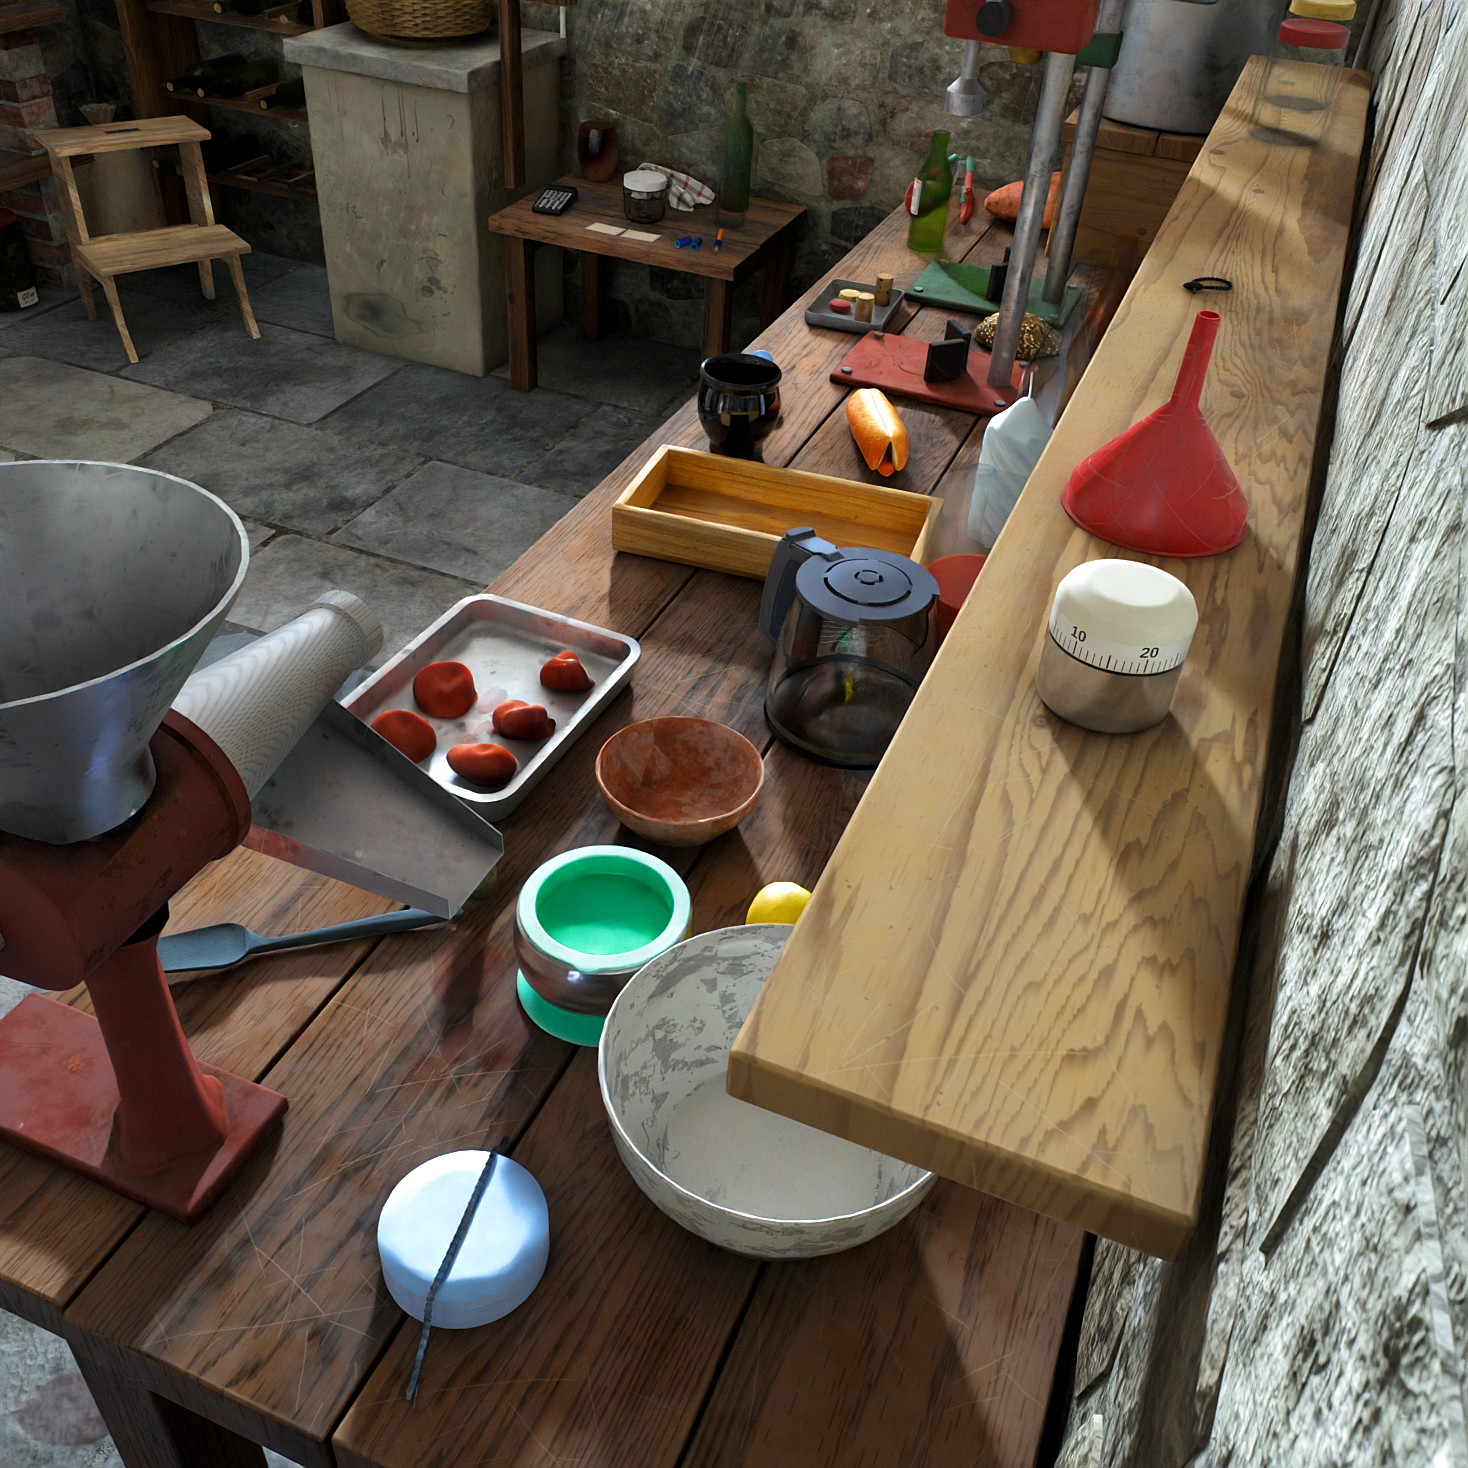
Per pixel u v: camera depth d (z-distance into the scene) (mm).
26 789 576
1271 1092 411
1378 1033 311
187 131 3644
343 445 3358
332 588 2853
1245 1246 398
